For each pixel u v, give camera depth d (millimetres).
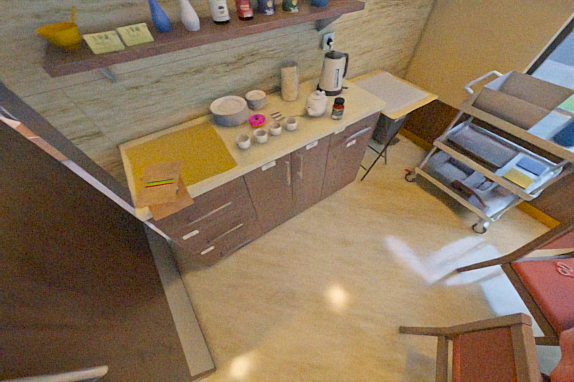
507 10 1382
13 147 725
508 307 1386
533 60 1398
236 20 887
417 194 1958
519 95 1402
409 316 1359
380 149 2344
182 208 866
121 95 944
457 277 1504
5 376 388
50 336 497
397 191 1982
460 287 1463
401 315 1363
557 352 1241
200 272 1539
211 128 1141
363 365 1212
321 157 1329
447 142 1627
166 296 1137
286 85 1225
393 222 1780
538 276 1073
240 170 958
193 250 1219
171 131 1129
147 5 803
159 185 895
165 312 1036
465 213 1829
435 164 1921
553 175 1402
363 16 1388
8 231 545
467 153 1550
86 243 792
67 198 837
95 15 748
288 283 1488
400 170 2146
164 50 738
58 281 596
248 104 1243
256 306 1401
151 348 796
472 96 1392
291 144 1056
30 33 696
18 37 688
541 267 1100
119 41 682
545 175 1412
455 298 1421
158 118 1098
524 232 1714
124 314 765
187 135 1106
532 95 1354
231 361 1227
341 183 1824
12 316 450
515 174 1408
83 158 1025
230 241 1398
